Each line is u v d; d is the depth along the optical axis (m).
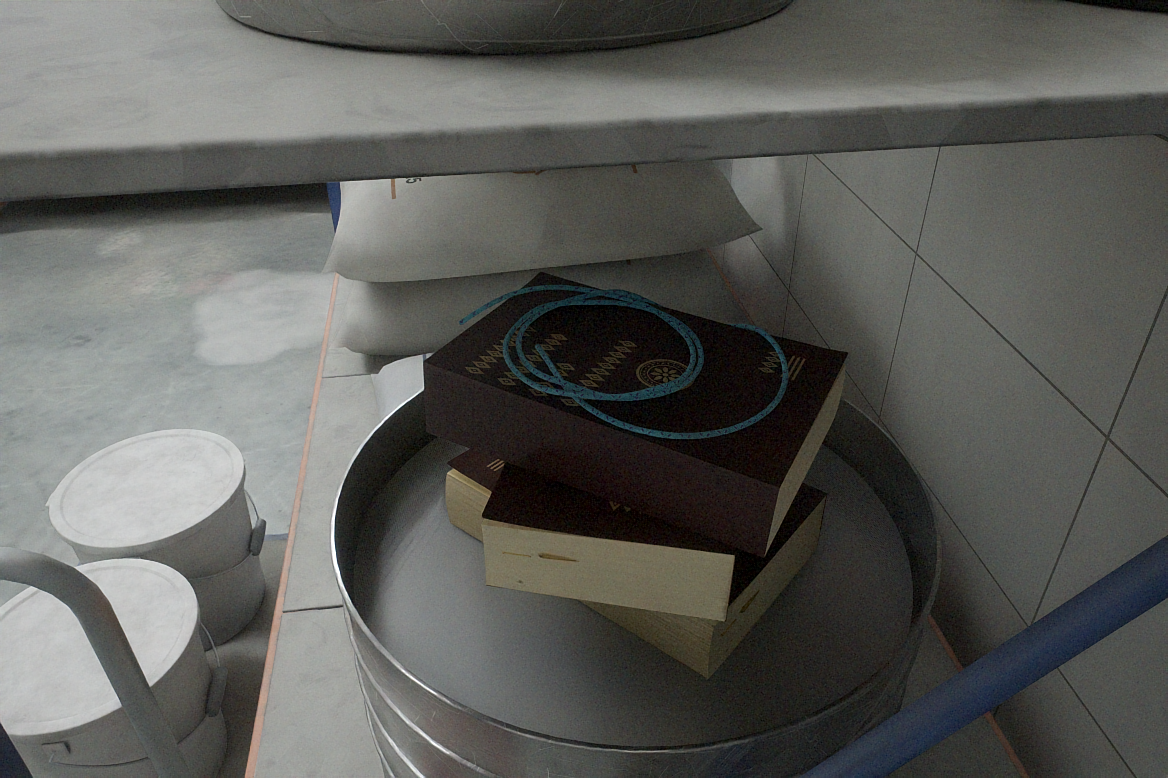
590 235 1.120
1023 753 0.771
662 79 0.246
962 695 0.321
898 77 0.246
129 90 0.241
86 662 1.135
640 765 0.453
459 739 0.486
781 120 0.223
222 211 3.489
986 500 0.794
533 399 0.498
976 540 0.816
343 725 0.743
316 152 0.211
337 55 0.270
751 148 0.226
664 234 1.132
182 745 1.202
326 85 0.243
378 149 0.212
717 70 0.253
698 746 0.446
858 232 1.004
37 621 1.190
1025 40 0.279
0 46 0.282
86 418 2.362
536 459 0.518
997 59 0.261
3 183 0.204
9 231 3.347
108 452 1.486
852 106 0.225
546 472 0.519
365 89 0.240
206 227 3.366
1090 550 0.662
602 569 0.500
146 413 2.379
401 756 0.553
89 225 3.388
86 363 2.585
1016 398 0.737
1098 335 0.634
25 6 0.331
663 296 1.191
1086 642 0.307
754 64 0.258
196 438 1.519
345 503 0.619
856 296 1.024
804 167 1.144
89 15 0.318
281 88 0.241
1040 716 0.742
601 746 0.446
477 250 1.102
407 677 0.483
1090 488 0.656
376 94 0.236
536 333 0.562
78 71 0.257
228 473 1.442
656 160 0.224
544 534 0.493
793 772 0.486
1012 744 0.786
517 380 0.514
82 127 0.215
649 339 0.562
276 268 3.080
